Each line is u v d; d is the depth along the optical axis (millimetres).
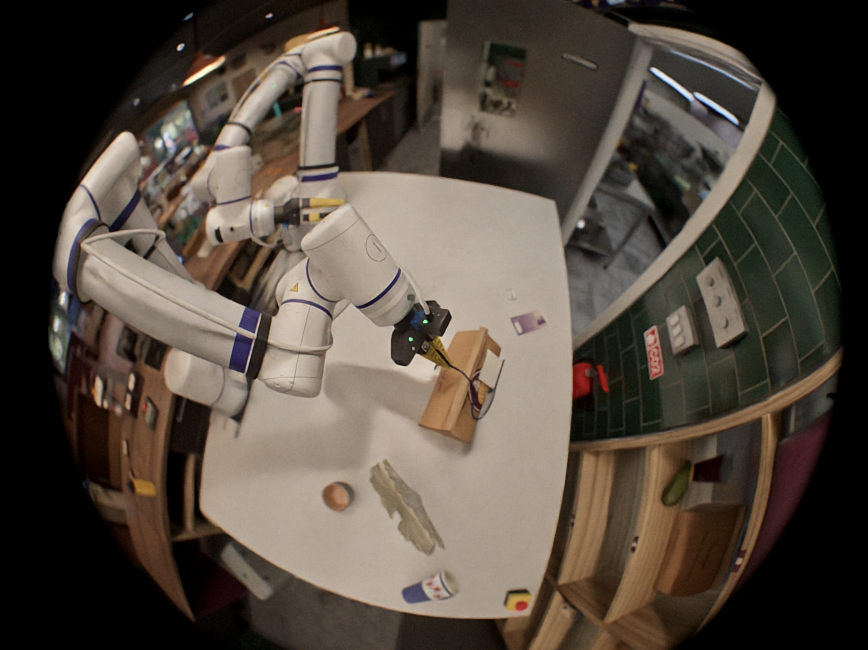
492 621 713
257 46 1659
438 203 1154
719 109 1160
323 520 543
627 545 537
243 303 1152
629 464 709
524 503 607
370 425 699
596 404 945
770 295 192
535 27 528
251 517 491
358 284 348
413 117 3474
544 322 885
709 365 393
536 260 1020
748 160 163
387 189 1199
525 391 770
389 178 1250
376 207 1126
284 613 634
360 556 499
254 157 1285
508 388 773
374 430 693
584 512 636
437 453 674
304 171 669
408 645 448
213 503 470
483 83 3019
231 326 241
